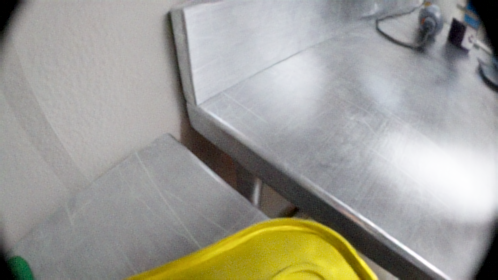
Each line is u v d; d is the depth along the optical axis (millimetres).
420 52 381
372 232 142
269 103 235
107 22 142
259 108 229
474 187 153
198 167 181
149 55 188
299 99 240
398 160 182
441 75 315
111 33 150
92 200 157
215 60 216
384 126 213
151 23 171
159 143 199
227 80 244
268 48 265
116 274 119
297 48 310
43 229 132
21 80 106
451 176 165
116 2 137
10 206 130
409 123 217
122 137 211
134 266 125
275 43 269
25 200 144
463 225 129
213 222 150
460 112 239
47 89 129
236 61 238
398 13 660
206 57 206
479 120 229
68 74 139
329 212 166
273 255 59
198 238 142
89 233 137
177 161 185
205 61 208
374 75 285
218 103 235
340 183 169
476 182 156
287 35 277
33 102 121
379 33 426
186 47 186
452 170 170
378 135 204
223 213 154
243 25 216
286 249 60
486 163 172
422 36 482
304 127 211
